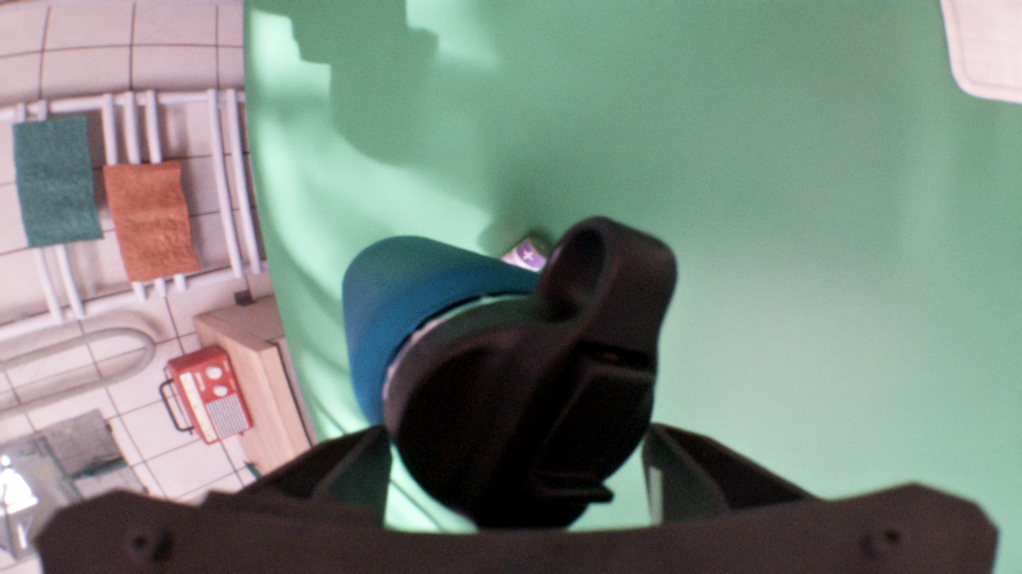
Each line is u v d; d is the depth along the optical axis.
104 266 0.773
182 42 0.793
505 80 0.326
